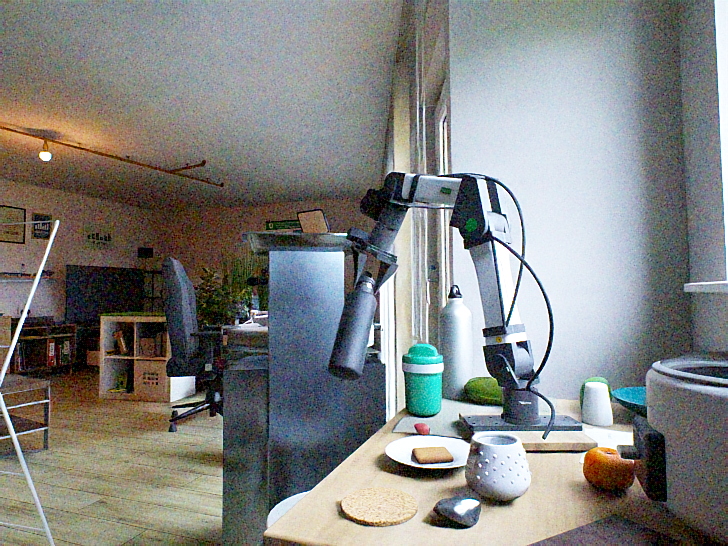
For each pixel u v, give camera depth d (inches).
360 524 21.35
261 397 63.51
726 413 18.17
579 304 59.57
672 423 20.17
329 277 63.51
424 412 38.35
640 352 57.01
